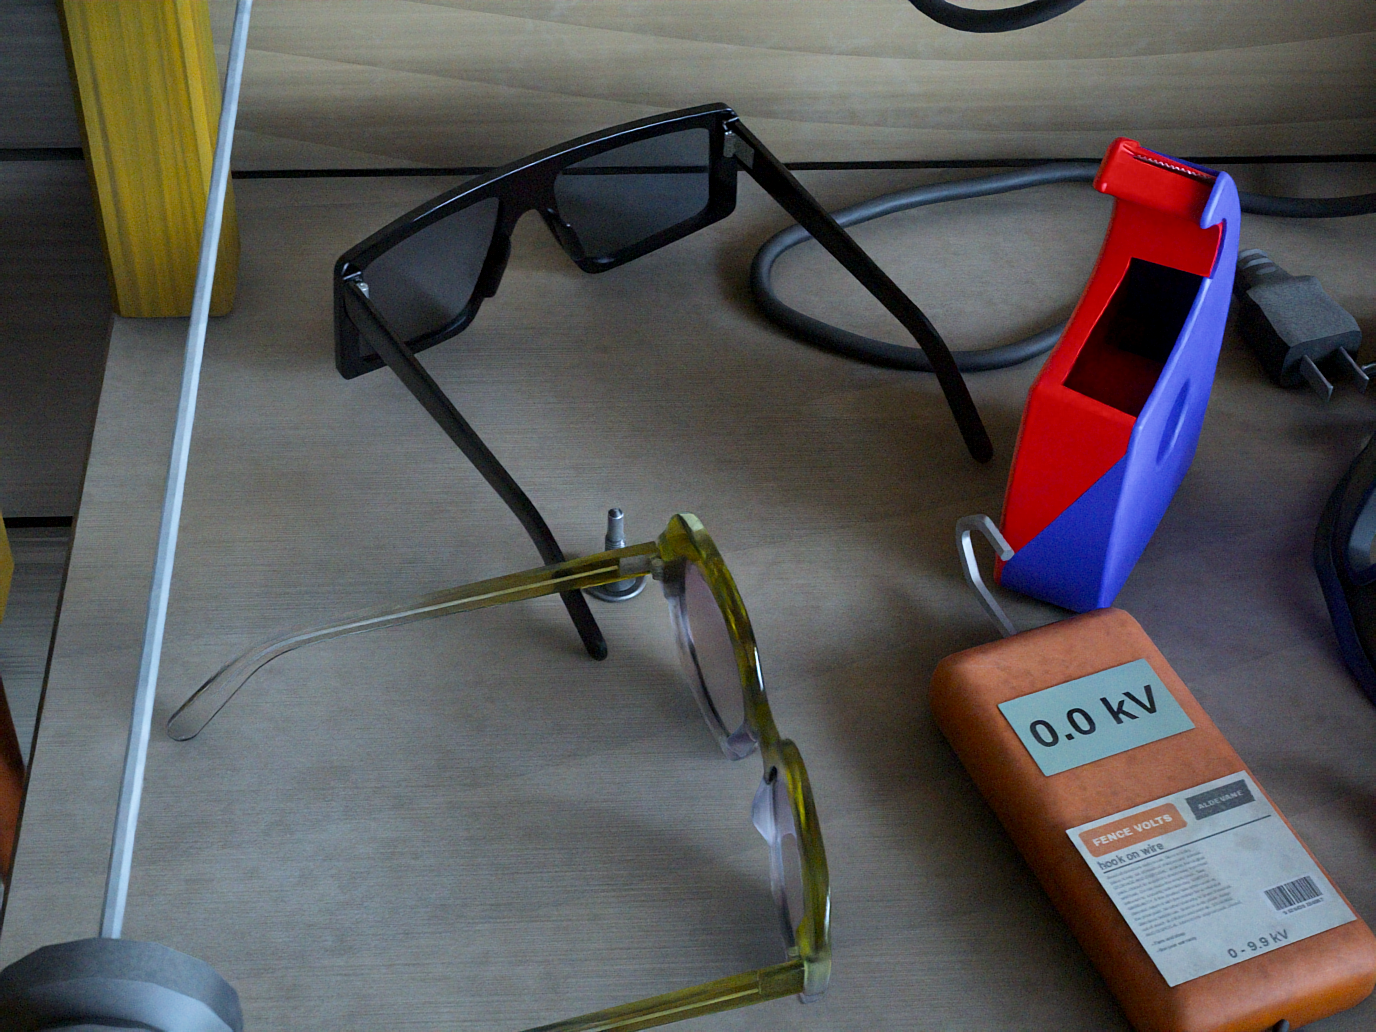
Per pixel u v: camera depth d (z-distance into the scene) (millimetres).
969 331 775
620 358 763
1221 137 837
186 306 766
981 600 672
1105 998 593
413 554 699
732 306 782
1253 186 834
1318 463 733
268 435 734
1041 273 797
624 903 611
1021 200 826
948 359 723
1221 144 839
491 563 697
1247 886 588
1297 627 684
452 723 653
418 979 594
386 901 610
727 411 746
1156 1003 568
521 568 696
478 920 607
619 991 592
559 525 708
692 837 627
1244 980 569
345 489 718
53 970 348
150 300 764
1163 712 628
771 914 610
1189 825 601
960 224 815
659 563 646
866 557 701
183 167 729
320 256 797
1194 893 586
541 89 810
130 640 673
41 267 877
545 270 794
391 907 609
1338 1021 590
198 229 746
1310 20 805
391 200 819
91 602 683
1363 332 778
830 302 784
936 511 715
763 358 764
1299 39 810
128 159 726
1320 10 803
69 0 687
